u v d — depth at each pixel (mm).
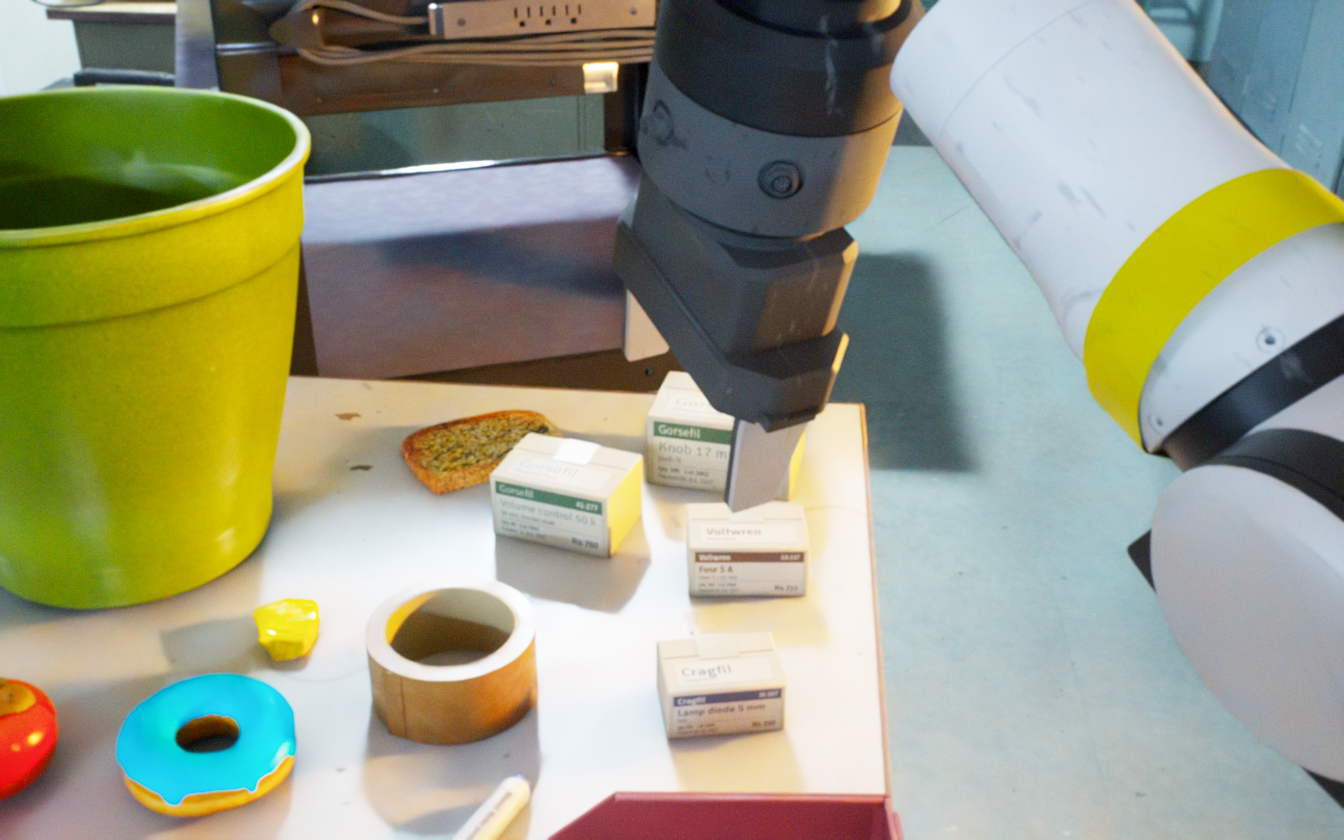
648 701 835
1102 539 2358
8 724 741
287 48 1206
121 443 821
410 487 1048
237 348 843
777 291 491
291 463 1078
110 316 769
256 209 813
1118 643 2107
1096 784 1841
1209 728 1940
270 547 976
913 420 2723
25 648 875
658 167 478
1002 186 368
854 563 965
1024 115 358
